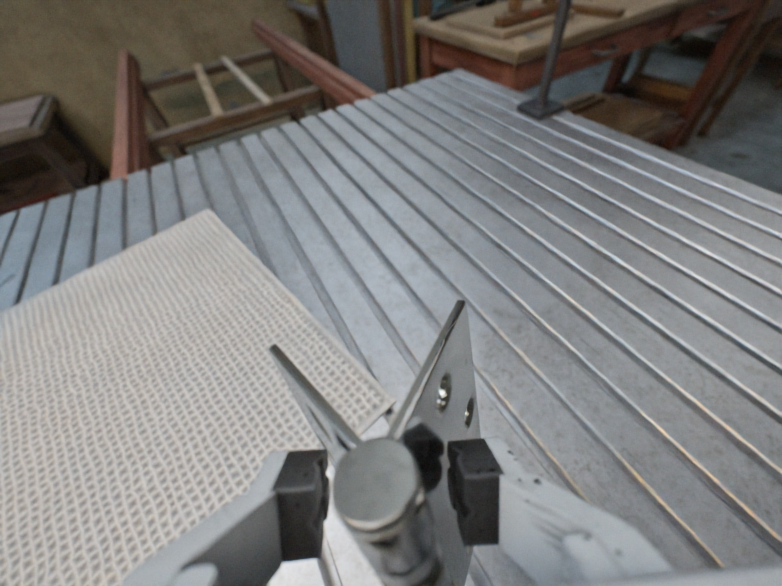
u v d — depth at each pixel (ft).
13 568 0.751
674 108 6.654
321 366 1.006
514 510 0.224
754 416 0.813
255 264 1.331
